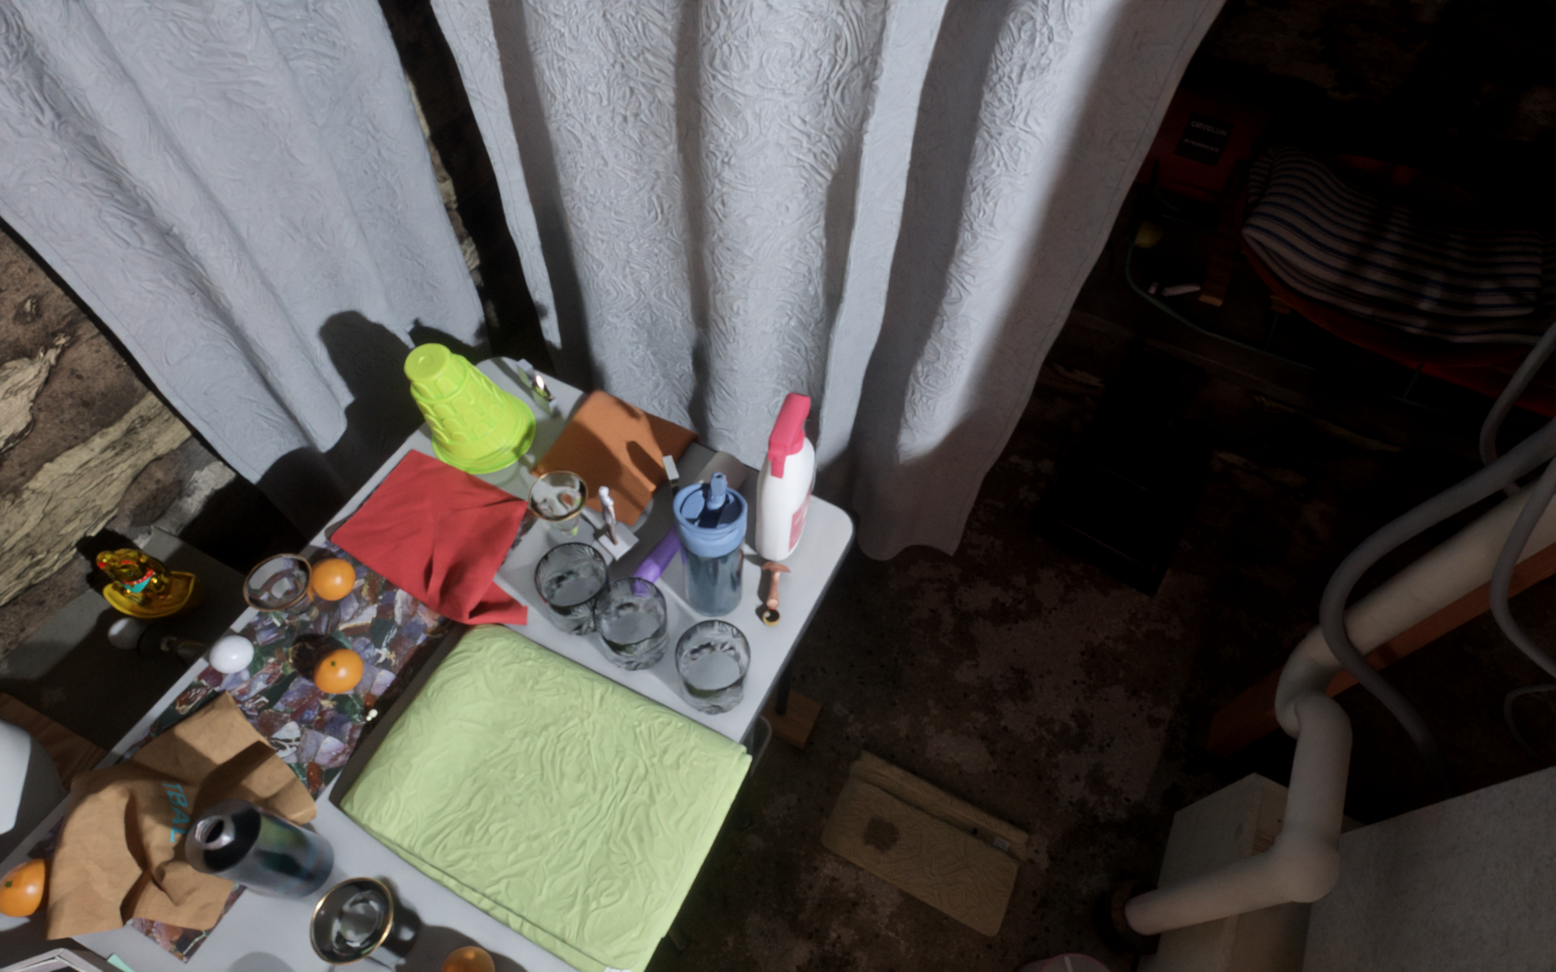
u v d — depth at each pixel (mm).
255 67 985
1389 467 2000
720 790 941
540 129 1269
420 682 1022
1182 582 1992
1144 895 1461
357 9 1104
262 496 1498
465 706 972
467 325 1591
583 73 1106
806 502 1084
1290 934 1286
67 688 1177
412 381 1063
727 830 1394
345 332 1322
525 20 1068
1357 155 2278
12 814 937
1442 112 2342
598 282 1402
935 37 1032
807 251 1200
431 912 890
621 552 1114
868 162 1144
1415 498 2013
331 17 1094
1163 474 2122
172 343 1136
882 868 1623
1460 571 1018
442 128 1530
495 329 1902
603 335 1512
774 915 1577
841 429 1677
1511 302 1736
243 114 1027
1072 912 1601
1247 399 2036
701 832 925
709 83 1004
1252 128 2123
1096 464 1768
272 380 1188
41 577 1176
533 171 1364
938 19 1013
